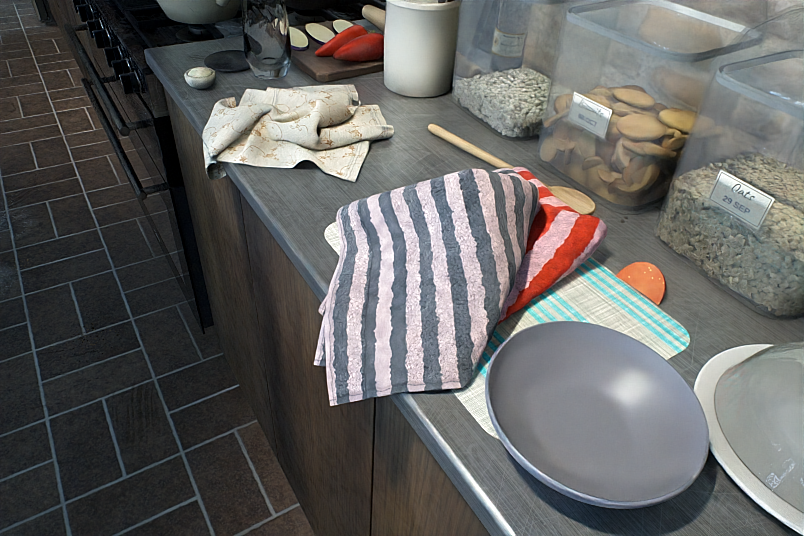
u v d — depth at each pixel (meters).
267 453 1.466
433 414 0.495
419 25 0.913
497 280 0.544
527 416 0.483
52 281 1.908
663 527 0.429
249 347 1.207
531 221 0.615
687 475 0.417
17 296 1.847
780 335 0.591
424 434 0.495
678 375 0.481
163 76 1.013
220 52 1.086
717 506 0.444
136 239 2.099
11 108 2.829
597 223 0.635
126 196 2.305
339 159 0.812
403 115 0.936
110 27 1.349
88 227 2.139
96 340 1.723
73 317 1.790
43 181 2.356
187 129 1.072
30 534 1.283
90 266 1.974
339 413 0.775
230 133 0.811
